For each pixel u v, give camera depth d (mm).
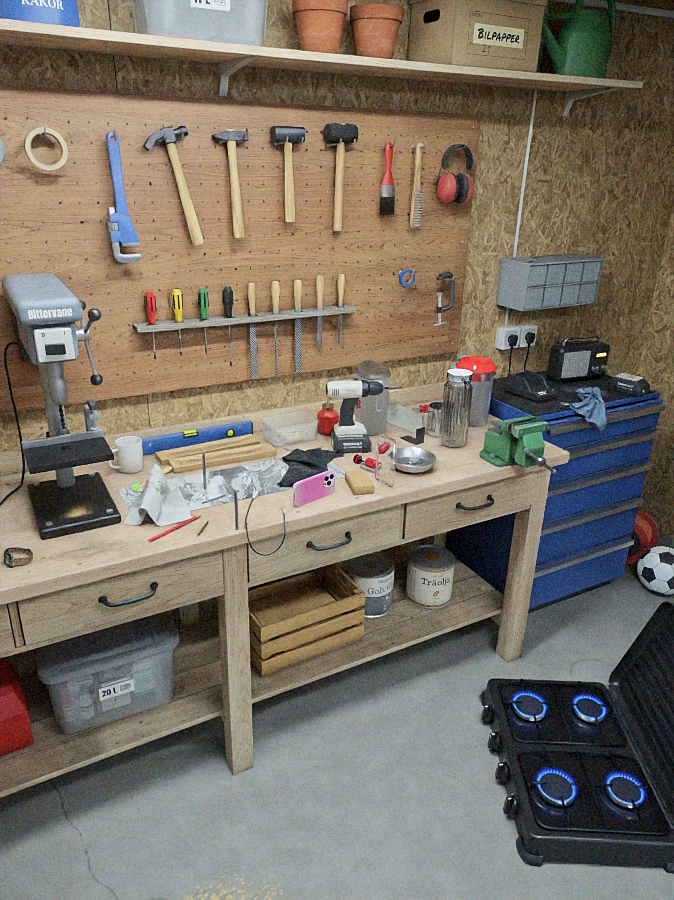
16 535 1746
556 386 2820
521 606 2569
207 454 2183
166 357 2157
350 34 2099
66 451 1746
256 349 2256
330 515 1909
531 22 2120
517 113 2489
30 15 1529
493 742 2236
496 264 2694
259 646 2216
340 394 2191
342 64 1888
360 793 2109
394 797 2098
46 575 1586
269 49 1758
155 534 1763
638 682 2323
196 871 1875
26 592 1561
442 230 2482
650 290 3185
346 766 2199
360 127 2191
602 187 2813
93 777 2144
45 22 1544
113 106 1839
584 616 2945
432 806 2073
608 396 2715
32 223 1847
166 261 2050
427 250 2482
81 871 1871
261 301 2243
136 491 1977
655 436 2783
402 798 2096
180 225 2032
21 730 1960
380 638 2458
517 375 2750
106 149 1868
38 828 1985
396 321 2529
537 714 2273
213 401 2321
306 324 2355
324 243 2276
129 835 1968
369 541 2066
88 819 2013
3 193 1791
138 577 1726
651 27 2638
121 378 2113
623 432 2728
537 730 2248
